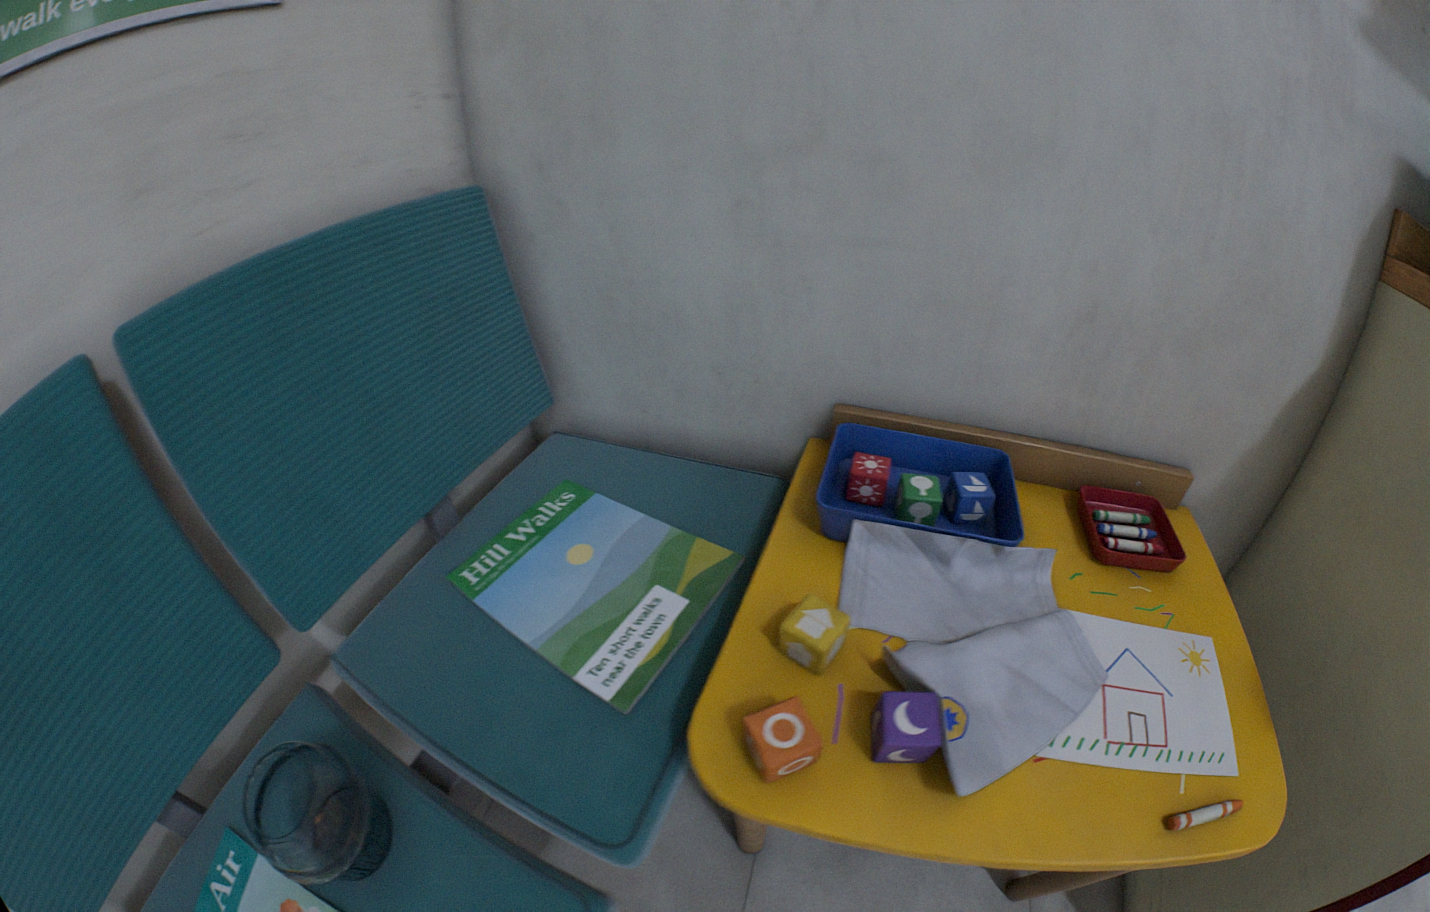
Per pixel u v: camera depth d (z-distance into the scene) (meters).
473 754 0.319
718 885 0.521
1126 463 0.443
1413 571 0.131
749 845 0.508
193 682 0.216
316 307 0.351
